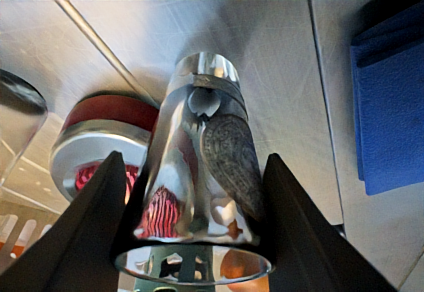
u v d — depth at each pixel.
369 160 0.133
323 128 0.149
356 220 0.248
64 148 0.119
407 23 0.086
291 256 0.059
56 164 0.129
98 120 0.114
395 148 0.124
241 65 0.116
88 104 0.123
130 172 0.139
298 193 0.061
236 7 0.096
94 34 0.104
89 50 0.110
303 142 0.159
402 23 0.086
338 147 0.157
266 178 0.078
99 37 0.105
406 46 0.083
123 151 0.121
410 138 0.117
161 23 0.101
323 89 0.126
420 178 0.148
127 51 0.110
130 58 0.113
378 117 0.109
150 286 0.183
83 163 0.129
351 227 0.263
